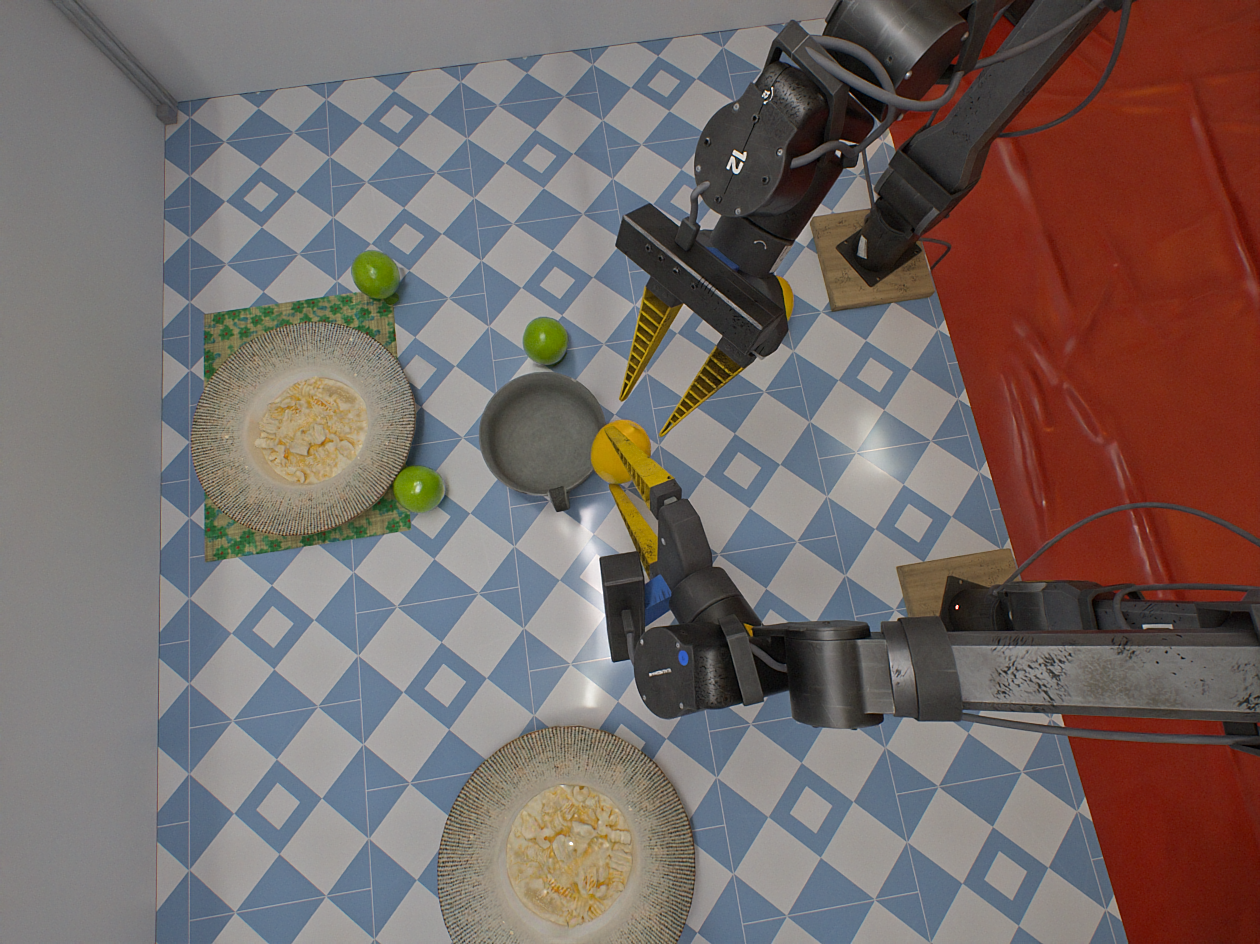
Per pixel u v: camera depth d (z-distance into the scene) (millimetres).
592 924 584
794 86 278
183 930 610
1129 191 1803
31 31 629
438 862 578
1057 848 628
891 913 615
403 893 618
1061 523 1585
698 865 624
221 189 797
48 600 552
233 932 610
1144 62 1904
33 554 545
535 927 578
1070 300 1725
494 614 678
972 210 1788
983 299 1725
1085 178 1812
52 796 528
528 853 599
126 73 755
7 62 596
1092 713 284
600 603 681
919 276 753
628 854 599
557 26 805
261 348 693
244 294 764
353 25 760
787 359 746
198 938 609
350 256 775
